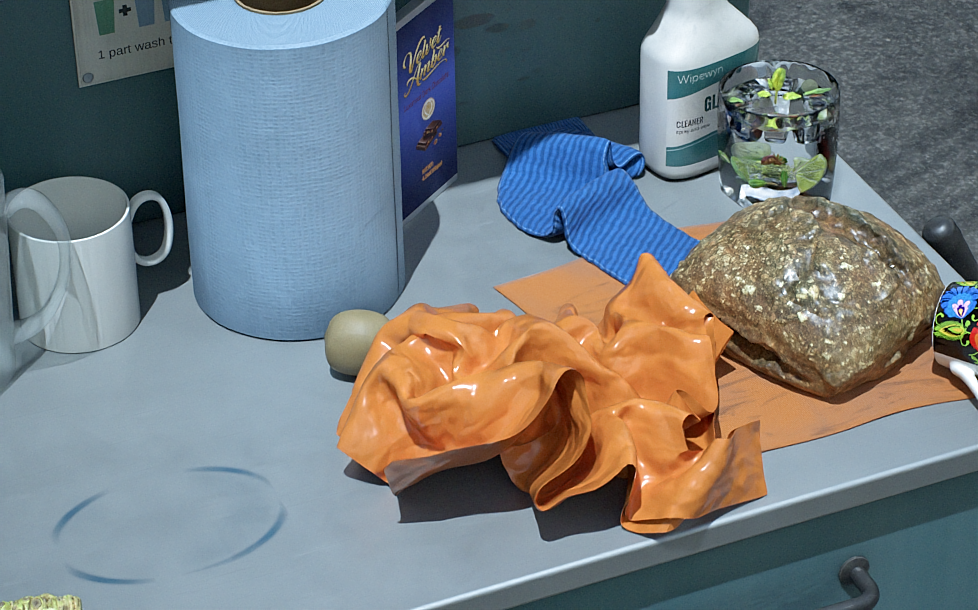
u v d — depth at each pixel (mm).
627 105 2264
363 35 1904
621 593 1858
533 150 2174
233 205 1958
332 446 1914
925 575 1967
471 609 1795
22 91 2040
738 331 1956
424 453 1870
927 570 1965
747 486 1853
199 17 1912
